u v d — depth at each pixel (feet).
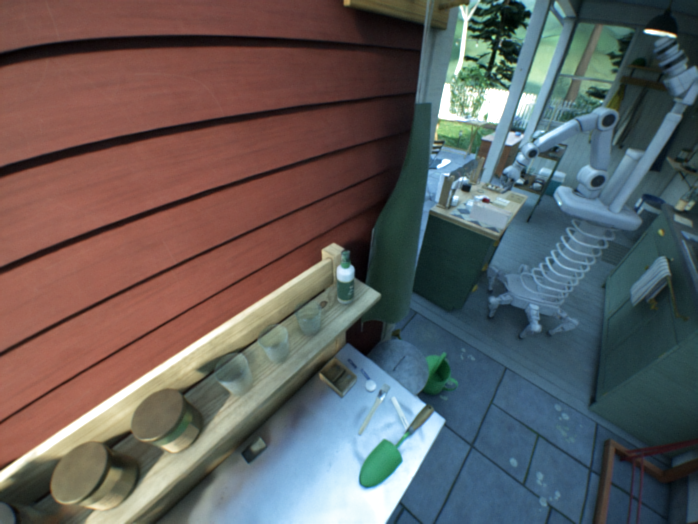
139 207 1.117
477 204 5.293
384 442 2.248
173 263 1.353
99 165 0.953
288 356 1.685
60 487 0.871
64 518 0.968
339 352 3.002
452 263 5.871
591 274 8.018
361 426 2.379
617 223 4.003
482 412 4.771
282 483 2.030
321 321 1.914
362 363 2.900
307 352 1.712
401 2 1.581
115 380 1.377
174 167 1.165
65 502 0.838
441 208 5.623
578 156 11.940
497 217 4.936
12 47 0.611
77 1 0.683
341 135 1.885
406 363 4.076
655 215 8.932
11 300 0.889
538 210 11.474
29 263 0.902
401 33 1.853
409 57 2.071
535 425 4.573
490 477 3.963
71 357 1.145
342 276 1.844
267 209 1.682
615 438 4.333
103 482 0.931
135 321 1.330
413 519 3.567
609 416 4.517
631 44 8.823
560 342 6.000
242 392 1.491
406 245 2.793
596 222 4.158
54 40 0.685
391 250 2.813
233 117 1.277
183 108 1.078
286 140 1.561
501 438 4.414
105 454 0.985
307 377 2.719
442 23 1.998
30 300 0.939
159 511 1.774
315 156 1.779
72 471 0.921
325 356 2.830
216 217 1.442
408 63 2.091
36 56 0.682
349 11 1.458
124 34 0.816
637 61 8.664
